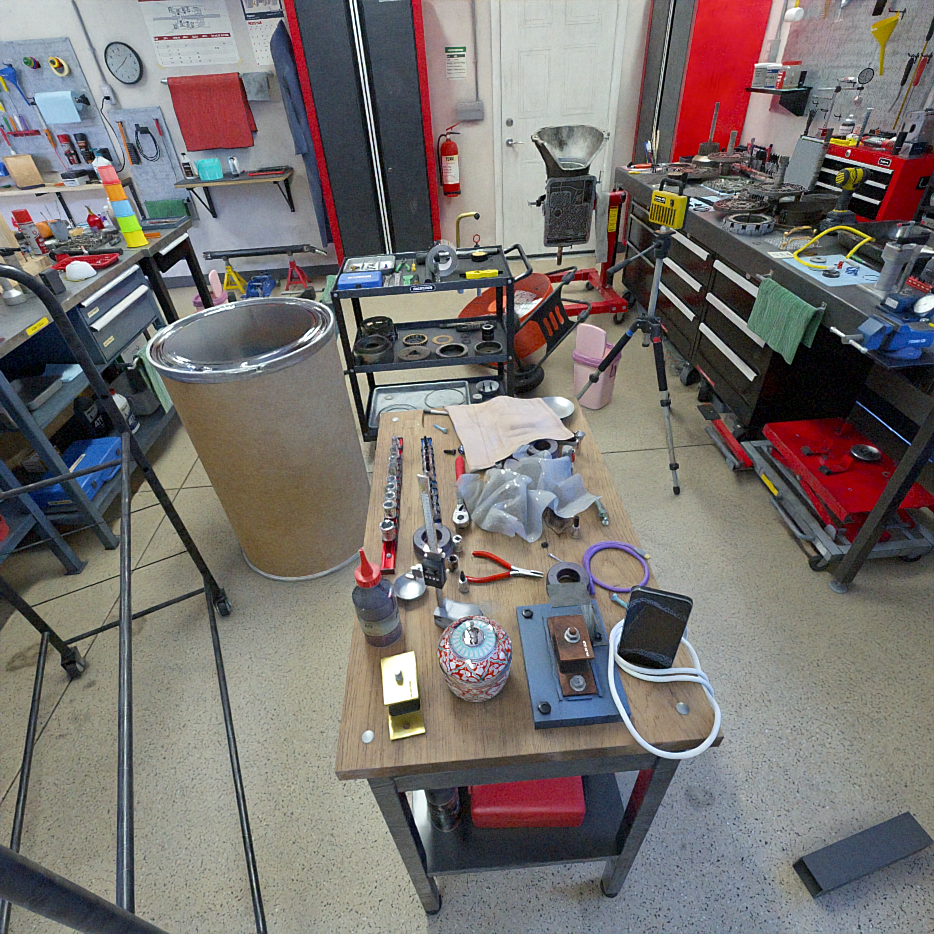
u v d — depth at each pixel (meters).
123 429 1.419
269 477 1.702
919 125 2.108
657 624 0.680
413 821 0.911
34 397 2.039
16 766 1.528
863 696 1.547
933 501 1.785
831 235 2.179
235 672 1.726
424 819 1.100
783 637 1.712
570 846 1.048
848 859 1.192
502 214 4.659
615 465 2.457
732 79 3.387
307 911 1.228
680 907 1.195
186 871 1.303
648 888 1.225
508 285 2.062
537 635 0.767
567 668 0.711
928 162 2.043
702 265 2.632
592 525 0.967
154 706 1.649
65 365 2.222
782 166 2.398
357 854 1.311
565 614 0.789
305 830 1.358
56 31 3.723
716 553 2.005
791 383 2.204
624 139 4.358
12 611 1.980
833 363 2.156
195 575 2.069
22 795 1.262
